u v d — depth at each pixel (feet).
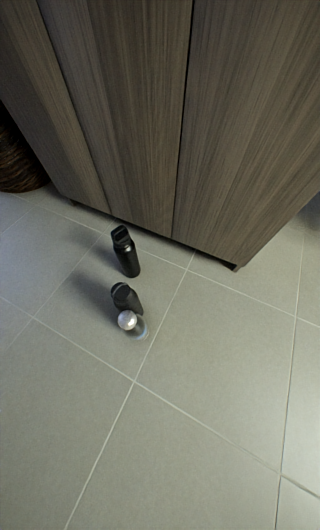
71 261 2.410
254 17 0.694
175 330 1.965
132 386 1.711
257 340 1.914
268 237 1.532
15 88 1.482
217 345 1.889
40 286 2.226
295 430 1.550
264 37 0.721
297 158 0.993
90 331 1.959
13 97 1.570
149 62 0.950
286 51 0.724
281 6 0.650
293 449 1.491
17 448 1.492
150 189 1.715
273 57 0.751
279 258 2.436
